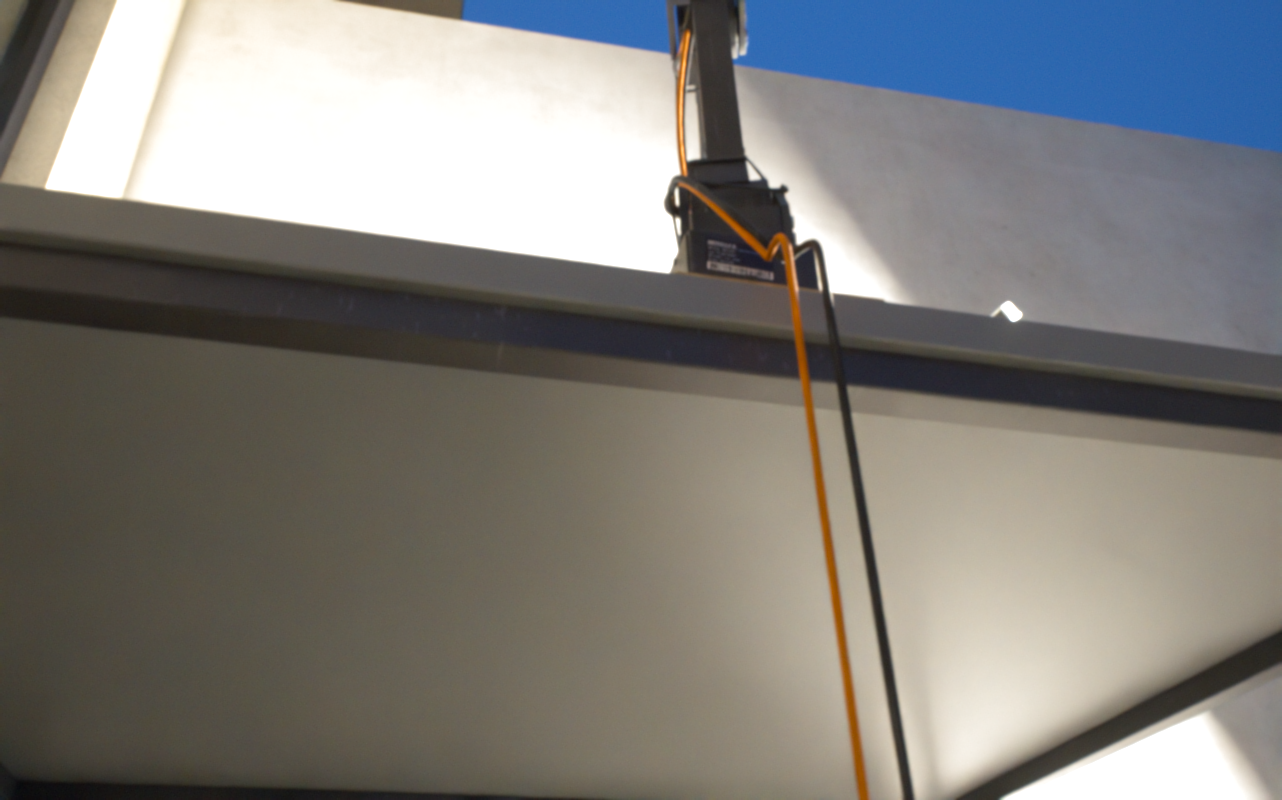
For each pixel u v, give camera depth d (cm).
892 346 68.6
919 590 101.3
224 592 97.5
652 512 86.7
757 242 70.6
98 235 58.7
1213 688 120.6
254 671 114.7
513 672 117.0
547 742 139.3
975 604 104.5
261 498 83.1
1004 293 261.9
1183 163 307.4
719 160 88.2
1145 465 82.4
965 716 134.6
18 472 78.9
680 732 137.1
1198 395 73.4
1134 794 196.0
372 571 94.6
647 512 86.7
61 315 58.9
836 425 76.4
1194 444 73.8
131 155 224.9
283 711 126.1
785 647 112.8
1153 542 93.9
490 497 83.9
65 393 70.6
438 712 127.9
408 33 267.9
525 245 237.7
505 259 64.5
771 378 65.8
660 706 128.1
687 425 75.9
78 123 191.1
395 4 319.0
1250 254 290.8
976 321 70.9
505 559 93.3
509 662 114.4
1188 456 81.4
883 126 287.7
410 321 61.6
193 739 134.3
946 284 259.3
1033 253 272.3
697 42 99.4
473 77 264.1
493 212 241.1
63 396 70.9
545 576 96.4
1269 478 84.7
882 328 68.5
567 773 152.1
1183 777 200.0
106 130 207.0
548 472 80.9
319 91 250.3
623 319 65.3
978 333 70.3
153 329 60.2
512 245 236.9
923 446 79.2
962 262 264.8
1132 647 115.6
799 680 121.6
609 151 259.9
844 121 285.4
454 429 75.5
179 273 59.7
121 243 58.8
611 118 266.6
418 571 94.9
